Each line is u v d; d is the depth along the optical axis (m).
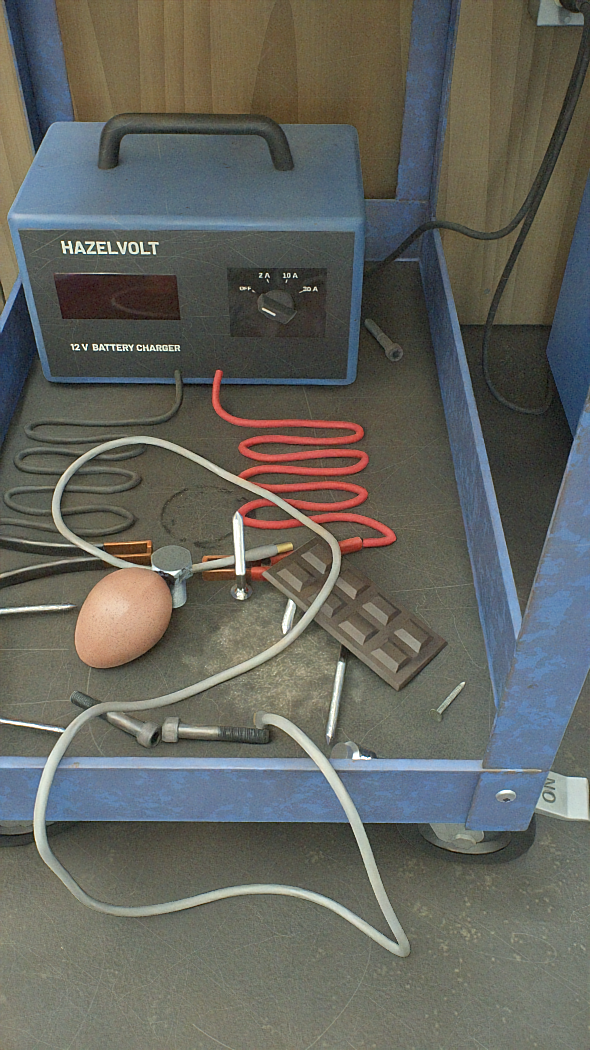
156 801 0.555
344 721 0.623
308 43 0.950
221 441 0.830
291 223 0.759
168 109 0.998
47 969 0.637
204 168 0.823
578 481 0.364
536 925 0.660
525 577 0.895
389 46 0.952
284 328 0.828
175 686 0.642
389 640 0.653
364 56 0.959
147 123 0.793
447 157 1.033
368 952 0.646
